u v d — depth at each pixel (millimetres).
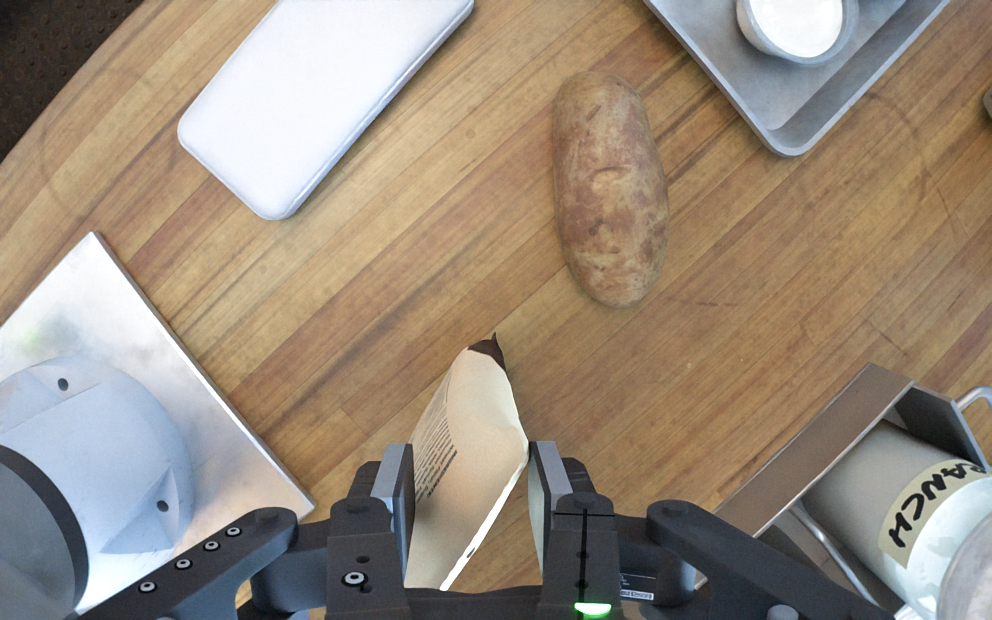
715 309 326
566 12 301
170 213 305
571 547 107
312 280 314
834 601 92
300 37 274
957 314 335
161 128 298
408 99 303
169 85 295
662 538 123
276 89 277
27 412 257
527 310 321
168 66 294
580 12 301
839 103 293
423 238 314
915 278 330
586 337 325
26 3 1232
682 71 308
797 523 345
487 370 241
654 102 309
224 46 294
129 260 307
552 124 309
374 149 306
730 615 105
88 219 303
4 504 200
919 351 337
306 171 284
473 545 171
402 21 275
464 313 320
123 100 295
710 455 338
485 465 163
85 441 255
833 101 297
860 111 315
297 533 127
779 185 318
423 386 324
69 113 294
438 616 97
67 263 296
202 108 276
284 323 316
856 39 308
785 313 329
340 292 315
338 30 274
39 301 298
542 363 326
